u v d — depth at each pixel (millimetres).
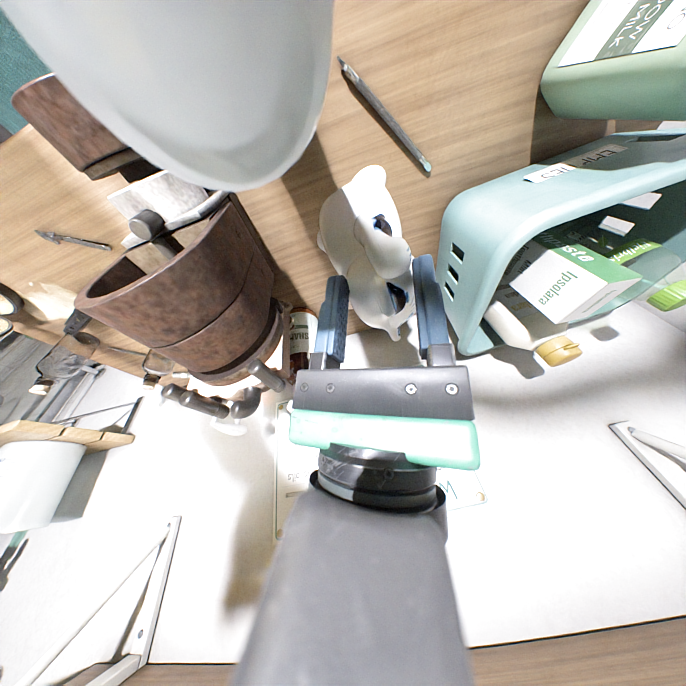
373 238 100
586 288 131
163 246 128
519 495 201
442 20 118
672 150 129
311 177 180
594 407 225
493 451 231
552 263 150
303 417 82
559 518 183
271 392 375
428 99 148
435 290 87
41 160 136
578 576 159
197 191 137
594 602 149
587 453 204
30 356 923
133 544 278
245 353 167
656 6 92
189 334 119
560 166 166
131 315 96
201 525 270
